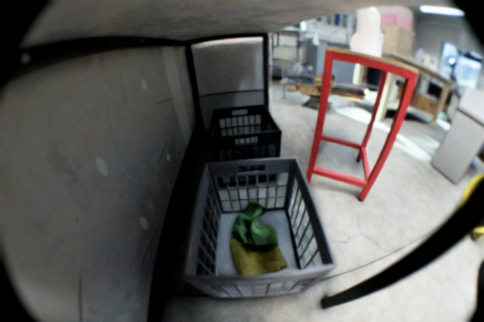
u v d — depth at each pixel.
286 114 1.812
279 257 0.630
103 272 0.279
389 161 1.100
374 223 0.717
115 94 0.399
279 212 0.821
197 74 1.254
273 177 0.987
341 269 0.574
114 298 0.280
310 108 1.969
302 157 1.181
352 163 1.103
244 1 0.284
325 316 0.440
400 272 0.177
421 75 1.726
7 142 0.082
